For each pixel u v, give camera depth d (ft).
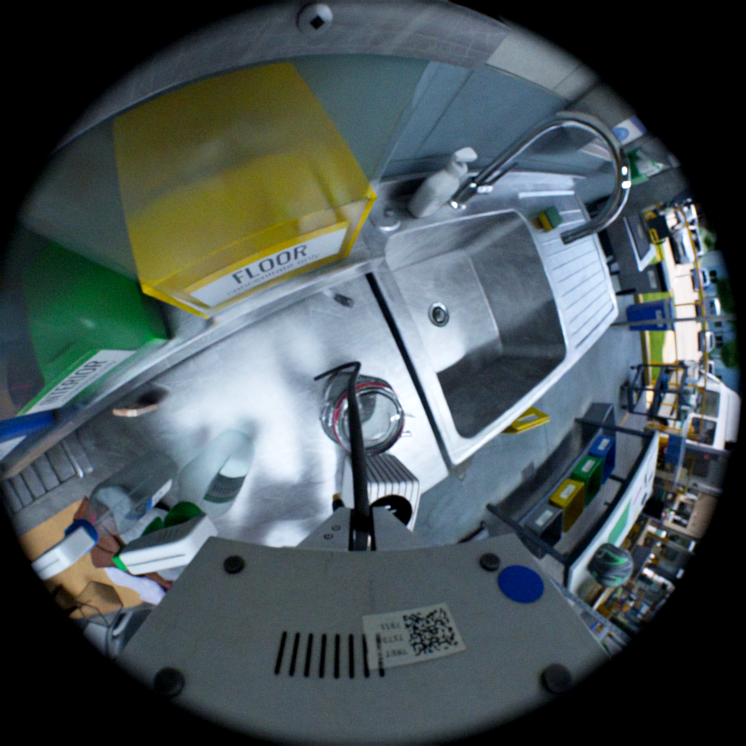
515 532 6.042
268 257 0.437
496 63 0.448
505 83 0.556
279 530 1.308
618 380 7.497
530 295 2.128
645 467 3.453
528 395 1.806
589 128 0.515
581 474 4.708
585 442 6.779
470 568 0.165
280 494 1.303
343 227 0.457
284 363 1.279
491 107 0.722
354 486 0.369
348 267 0.636
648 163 1.094
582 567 2.843
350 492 1.376
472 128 0.887
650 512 6.844
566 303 1.959
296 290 0.606
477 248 2.448
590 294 2.112
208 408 1.183
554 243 1.900
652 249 3.899
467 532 5.447
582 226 0.837
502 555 0.172
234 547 0.189
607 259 7.054
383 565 0.180
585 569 2.926
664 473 8.492
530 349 2.410
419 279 2.492
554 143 1.104
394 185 1.256
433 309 2.548
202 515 0.532
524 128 0.913
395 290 1.453
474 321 2.700
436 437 1.689
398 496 1.127
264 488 1.278
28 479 0.712
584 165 1.558
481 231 2.137
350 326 1.359
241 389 1.226
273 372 1.266
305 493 1.340
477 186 1.345
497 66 0.463
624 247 3.484
